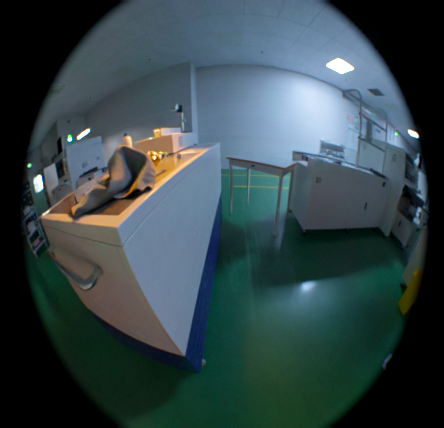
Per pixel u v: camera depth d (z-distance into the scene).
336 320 0.804
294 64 2.799
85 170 1.997
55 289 0.782
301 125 4.046
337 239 1.655
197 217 0.639
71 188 1.694
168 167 0.463
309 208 1.600
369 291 0.873
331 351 0.617
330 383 0.425
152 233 0.271
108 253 0.191
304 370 0.583
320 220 1.651
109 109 3.528
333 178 1.404
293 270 1.347
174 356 0.418
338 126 3.761
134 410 0.326
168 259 0.344
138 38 1.359
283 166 1.496
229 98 3.957
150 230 0.263
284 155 4.564
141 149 0.774
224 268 1.441
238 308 1.074
